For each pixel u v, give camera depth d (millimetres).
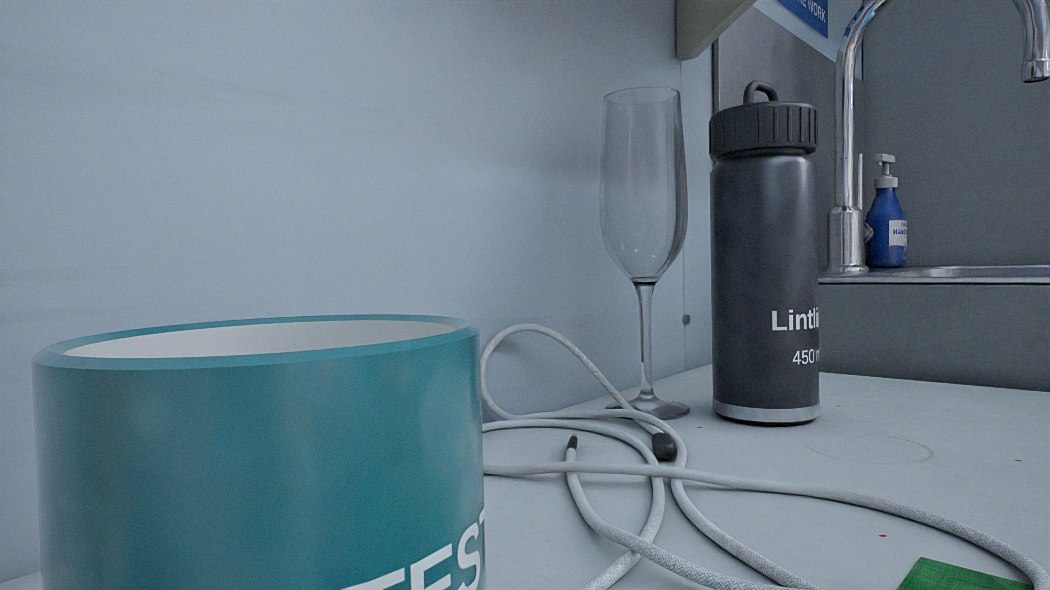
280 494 98
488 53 426
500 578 223
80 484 100
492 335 431
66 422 100
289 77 322
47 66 249
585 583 218
